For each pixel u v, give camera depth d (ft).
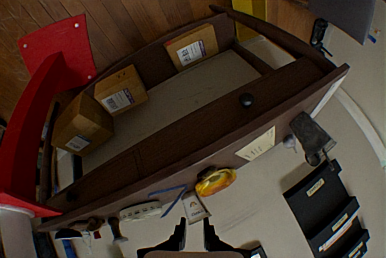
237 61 2.700
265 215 1.494
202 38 1.970
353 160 1.328
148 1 1.715
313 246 0.995
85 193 1.061
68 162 2.848
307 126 0.928
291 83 0.995
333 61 4.096
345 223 0.985
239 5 2.277
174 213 1.798
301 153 1.675
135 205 1.085
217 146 0.818
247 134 0.801
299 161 1.642
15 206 0.393
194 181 1.197
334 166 1.316
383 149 2.651
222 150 0.811
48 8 0.891
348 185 1.229
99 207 0.834
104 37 1.888
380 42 1.379
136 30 2.073
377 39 1.443
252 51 2.739
